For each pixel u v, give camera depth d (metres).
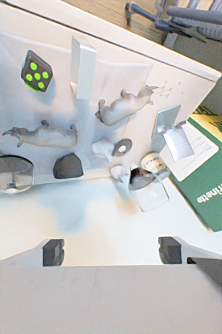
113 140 0.363
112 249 0.368
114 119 0.240
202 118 0.518
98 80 0.231
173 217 0.500
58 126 0.276
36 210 0.377
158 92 0.290
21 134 0.220
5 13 0.146
